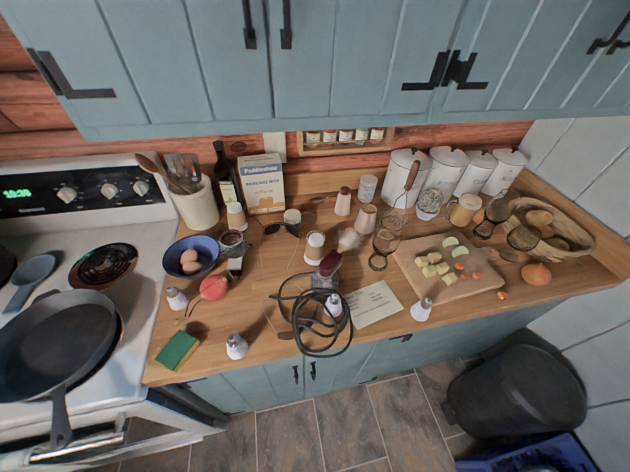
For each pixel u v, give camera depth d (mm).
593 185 884
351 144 907
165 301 692
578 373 1003
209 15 373
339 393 1342
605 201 857
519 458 1186
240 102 469
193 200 785
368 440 1210
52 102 669
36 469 579
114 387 556
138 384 563
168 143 816
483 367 1120
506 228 935
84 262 771
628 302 830
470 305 726
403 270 792
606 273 831
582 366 986
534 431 938
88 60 380
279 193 911
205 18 374
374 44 446
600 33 515
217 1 364
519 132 1084
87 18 348
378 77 488
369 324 674
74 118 447
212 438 1188
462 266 783
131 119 450
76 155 775
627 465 879
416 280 754
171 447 999
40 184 751
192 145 836
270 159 826
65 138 746
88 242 836
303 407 1291
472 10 456
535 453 1178
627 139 784
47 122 705
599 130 849
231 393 864
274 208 955
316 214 968
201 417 930
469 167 991
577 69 564
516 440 1233
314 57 441
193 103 453
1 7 336
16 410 518
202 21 376
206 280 665
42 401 528
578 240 854
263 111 489
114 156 772
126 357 599
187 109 458
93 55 377
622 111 712
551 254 806
